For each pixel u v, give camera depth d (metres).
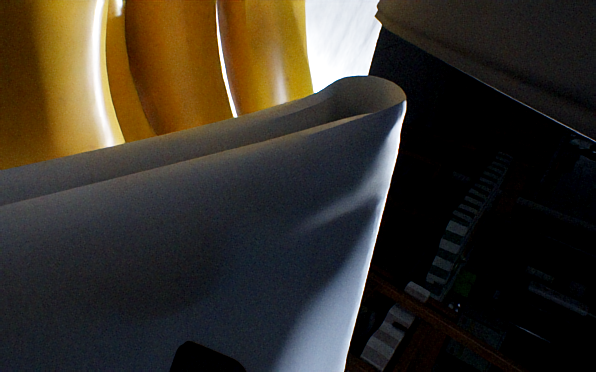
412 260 3.231
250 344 0.132
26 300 0.079
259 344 0.134
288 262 0.122
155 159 0.110
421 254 3.309
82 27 0.120
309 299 0.139
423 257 3.407
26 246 0.080
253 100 0.210
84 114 0.128
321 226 0.121
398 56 3.040
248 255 0.107
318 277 0.136
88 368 0.098
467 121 4.424
